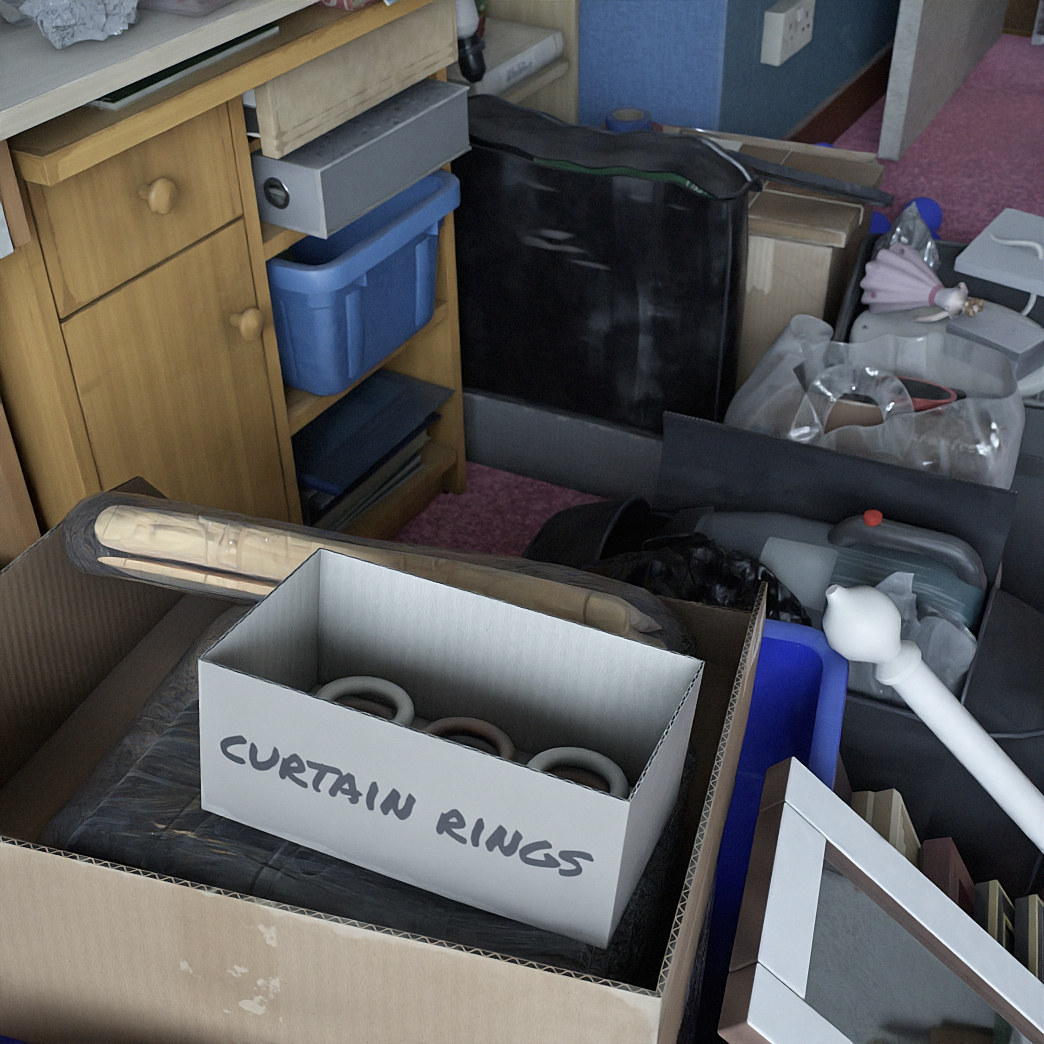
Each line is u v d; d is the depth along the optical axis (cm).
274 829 61.7
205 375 126.0
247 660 63.1
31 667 83.8
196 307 122.1
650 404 164.8
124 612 93.7
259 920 57.5
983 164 261.1
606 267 156.1
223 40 104.3
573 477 177.5
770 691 98.3
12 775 83.4
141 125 102.3
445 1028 57.6
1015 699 112.6
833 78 262.8
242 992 60.0
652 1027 54.2
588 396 168.3
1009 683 112.9
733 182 147.9
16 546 120.6
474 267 164.4
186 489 128.6
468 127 155.2
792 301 168.5
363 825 59.4
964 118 280.2
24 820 80.1
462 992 56.3
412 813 58.0
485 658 66.9
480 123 155.2
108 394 115.8
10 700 82.1
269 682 57.9
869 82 279.0
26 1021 65.7
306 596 67.6
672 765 61.2
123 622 93.8
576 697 65.9
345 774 58.5
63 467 116.5
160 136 111.9
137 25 102.6
